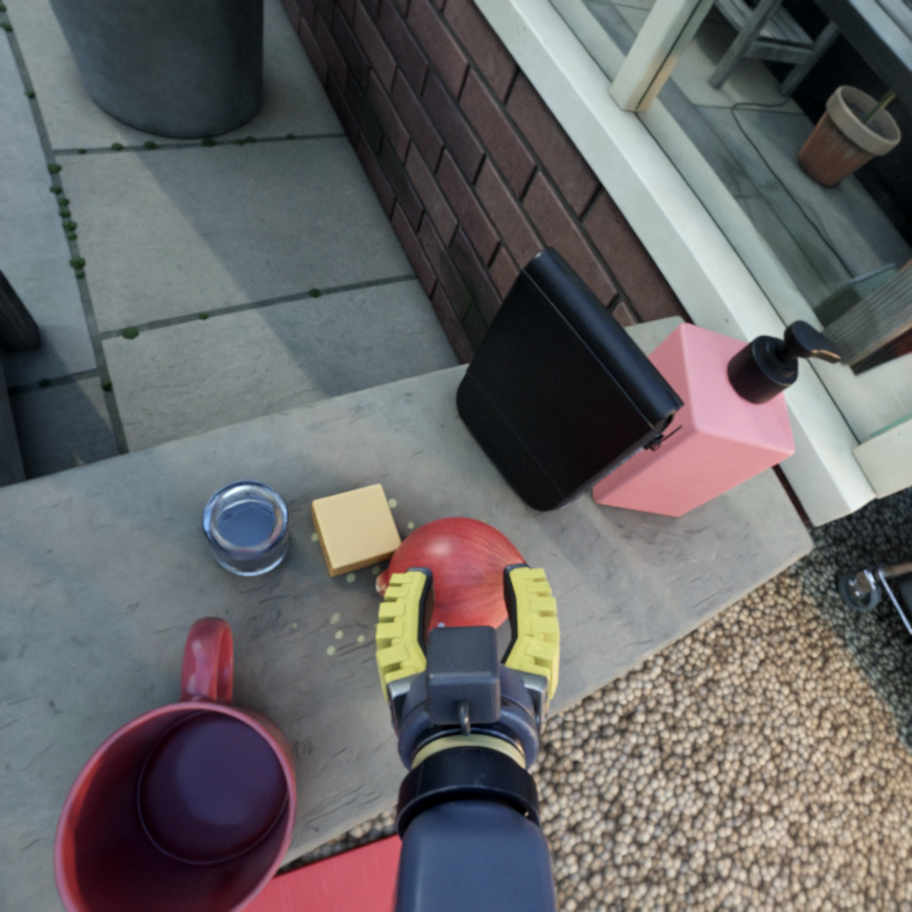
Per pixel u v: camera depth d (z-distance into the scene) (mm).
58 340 866
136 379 887
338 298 1079
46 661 269
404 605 251
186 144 1108
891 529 1211
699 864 781
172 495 323
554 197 722
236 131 1163
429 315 1133
